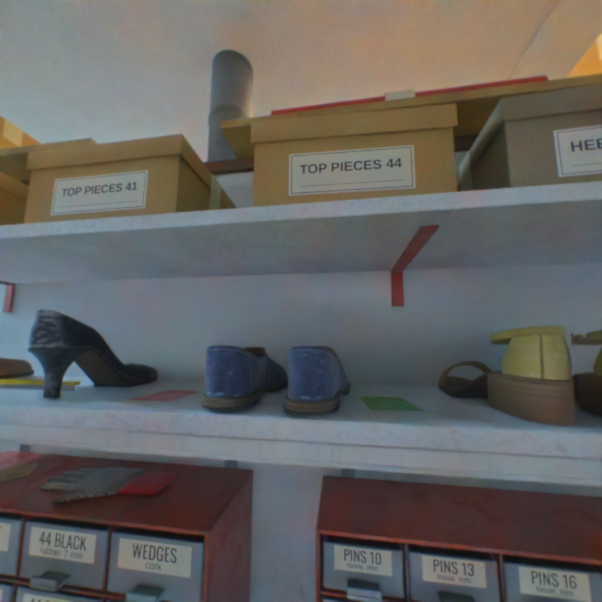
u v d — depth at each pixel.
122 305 0.668
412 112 0.358
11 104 1.216
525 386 0.279
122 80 1.103
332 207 0.344
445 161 0.349
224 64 0.978
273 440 0.285
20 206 0.530
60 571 0.405
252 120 0.562
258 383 0.377
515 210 0.324
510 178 0.335
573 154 0.324
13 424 0.334
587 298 0.517
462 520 0.405
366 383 0.559
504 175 0.348
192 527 0.385
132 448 0.311
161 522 0.396
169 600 0.376
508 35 0.935
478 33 0.930
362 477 0.538
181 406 0.335
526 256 0.484
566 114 0.332
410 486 0.504
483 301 0.545
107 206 0.414
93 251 0.474
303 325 0.594
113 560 0.395
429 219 0.348
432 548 0.406
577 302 0.519
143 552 0.389
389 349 0.560
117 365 0.465
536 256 0.483
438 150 0.352
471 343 0.538
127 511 0.421
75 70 1.064
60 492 0.475
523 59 0.995
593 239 0.407
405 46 0.972
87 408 0.320
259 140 0.379
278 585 0.537
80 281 0.695
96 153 0.425
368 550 0.373
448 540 0.363
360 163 0.361
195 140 1.421
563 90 0.331
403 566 0.366
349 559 0.375
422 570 0.361
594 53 0.653
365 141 0.365
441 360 0.543
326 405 0.286
